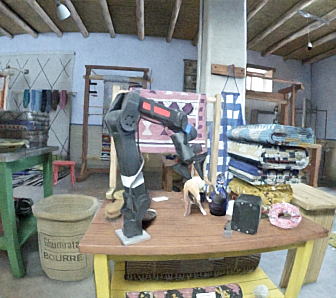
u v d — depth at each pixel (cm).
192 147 79.7
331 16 230.2
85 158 329.9
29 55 361.9
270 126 74.9
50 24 316.1
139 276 87.6
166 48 403.6
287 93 297.9
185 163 73.8
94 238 58.3
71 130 391.4
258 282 91.8
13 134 106.5
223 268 92.4
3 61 353.8
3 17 278.1
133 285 88.3
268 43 386.3
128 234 58.8
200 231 67.7
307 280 98.0
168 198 101.8
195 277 90.4
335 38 306.1
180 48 407.5
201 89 138.8
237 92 131.4
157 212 82.8
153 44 399.4
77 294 88.9
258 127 83.1
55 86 375.1
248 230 65.8
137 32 383.4
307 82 454.7
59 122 382.4
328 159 402.1
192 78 413.0
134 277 87.9
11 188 90.1
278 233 66.3
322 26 280.5
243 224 66.7
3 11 242.7
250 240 61.8
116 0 275.1
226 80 129.7
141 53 397.8
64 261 95.3
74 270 97.2
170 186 220.9
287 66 443.8
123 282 89.8
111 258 59.9
